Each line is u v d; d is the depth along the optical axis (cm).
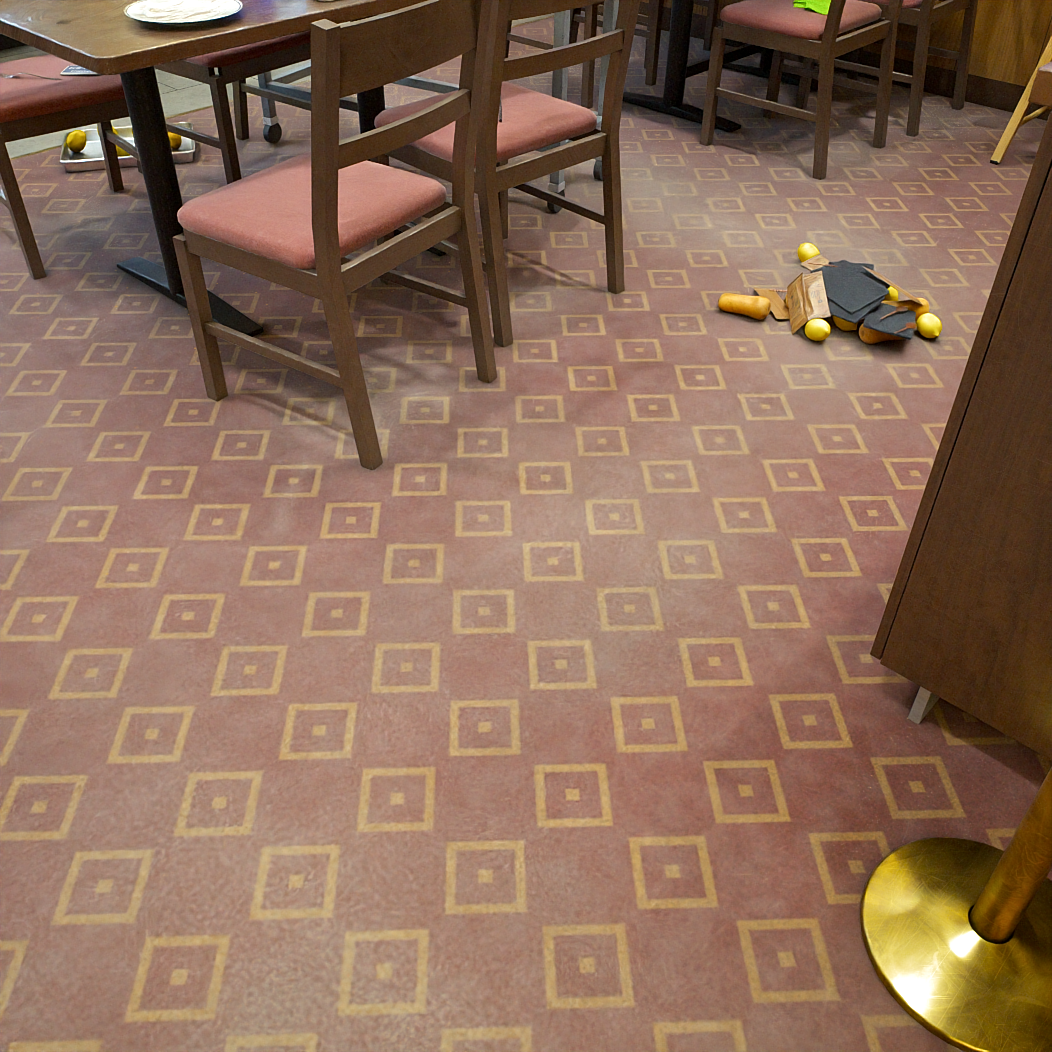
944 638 145.9
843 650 170.4
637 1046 120.4
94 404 225.1
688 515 197.6
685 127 371.6
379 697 161.2
